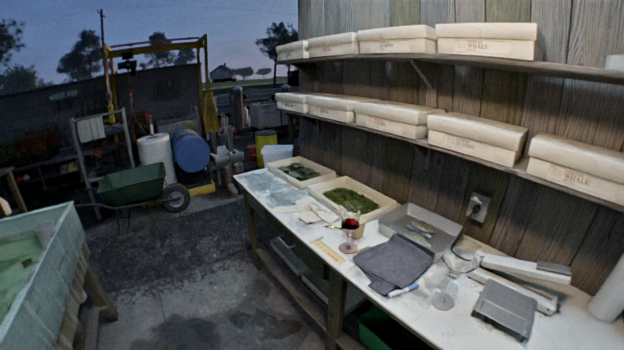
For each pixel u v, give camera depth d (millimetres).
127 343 1184
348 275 862
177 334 1337
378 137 1413
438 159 1118
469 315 621
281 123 6125
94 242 2142
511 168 628
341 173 1760
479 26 591
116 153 2793
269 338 1397
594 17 445
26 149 3205
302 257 1204
